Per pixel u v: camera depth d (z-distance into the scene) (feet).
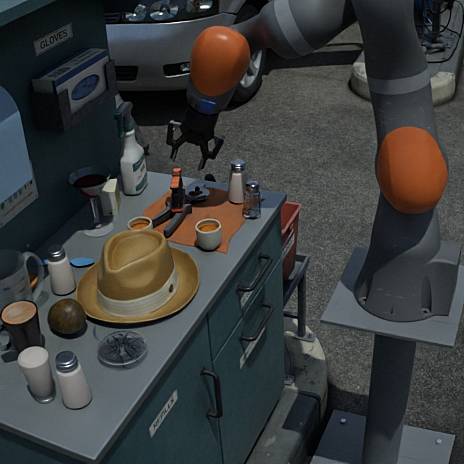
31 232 5.450
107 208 5.898
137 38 13.458
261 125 14.611
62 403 4.108
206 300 4.897
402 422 6.483
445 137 13.746
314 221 11.370
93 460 3.737
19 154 4.305
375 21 4.262
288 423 7.176
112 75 5.626
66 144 5.684
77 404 4.031
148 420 4.384
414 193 4.781
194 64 4.941
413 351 5.980
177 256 5.311
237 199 5.923
